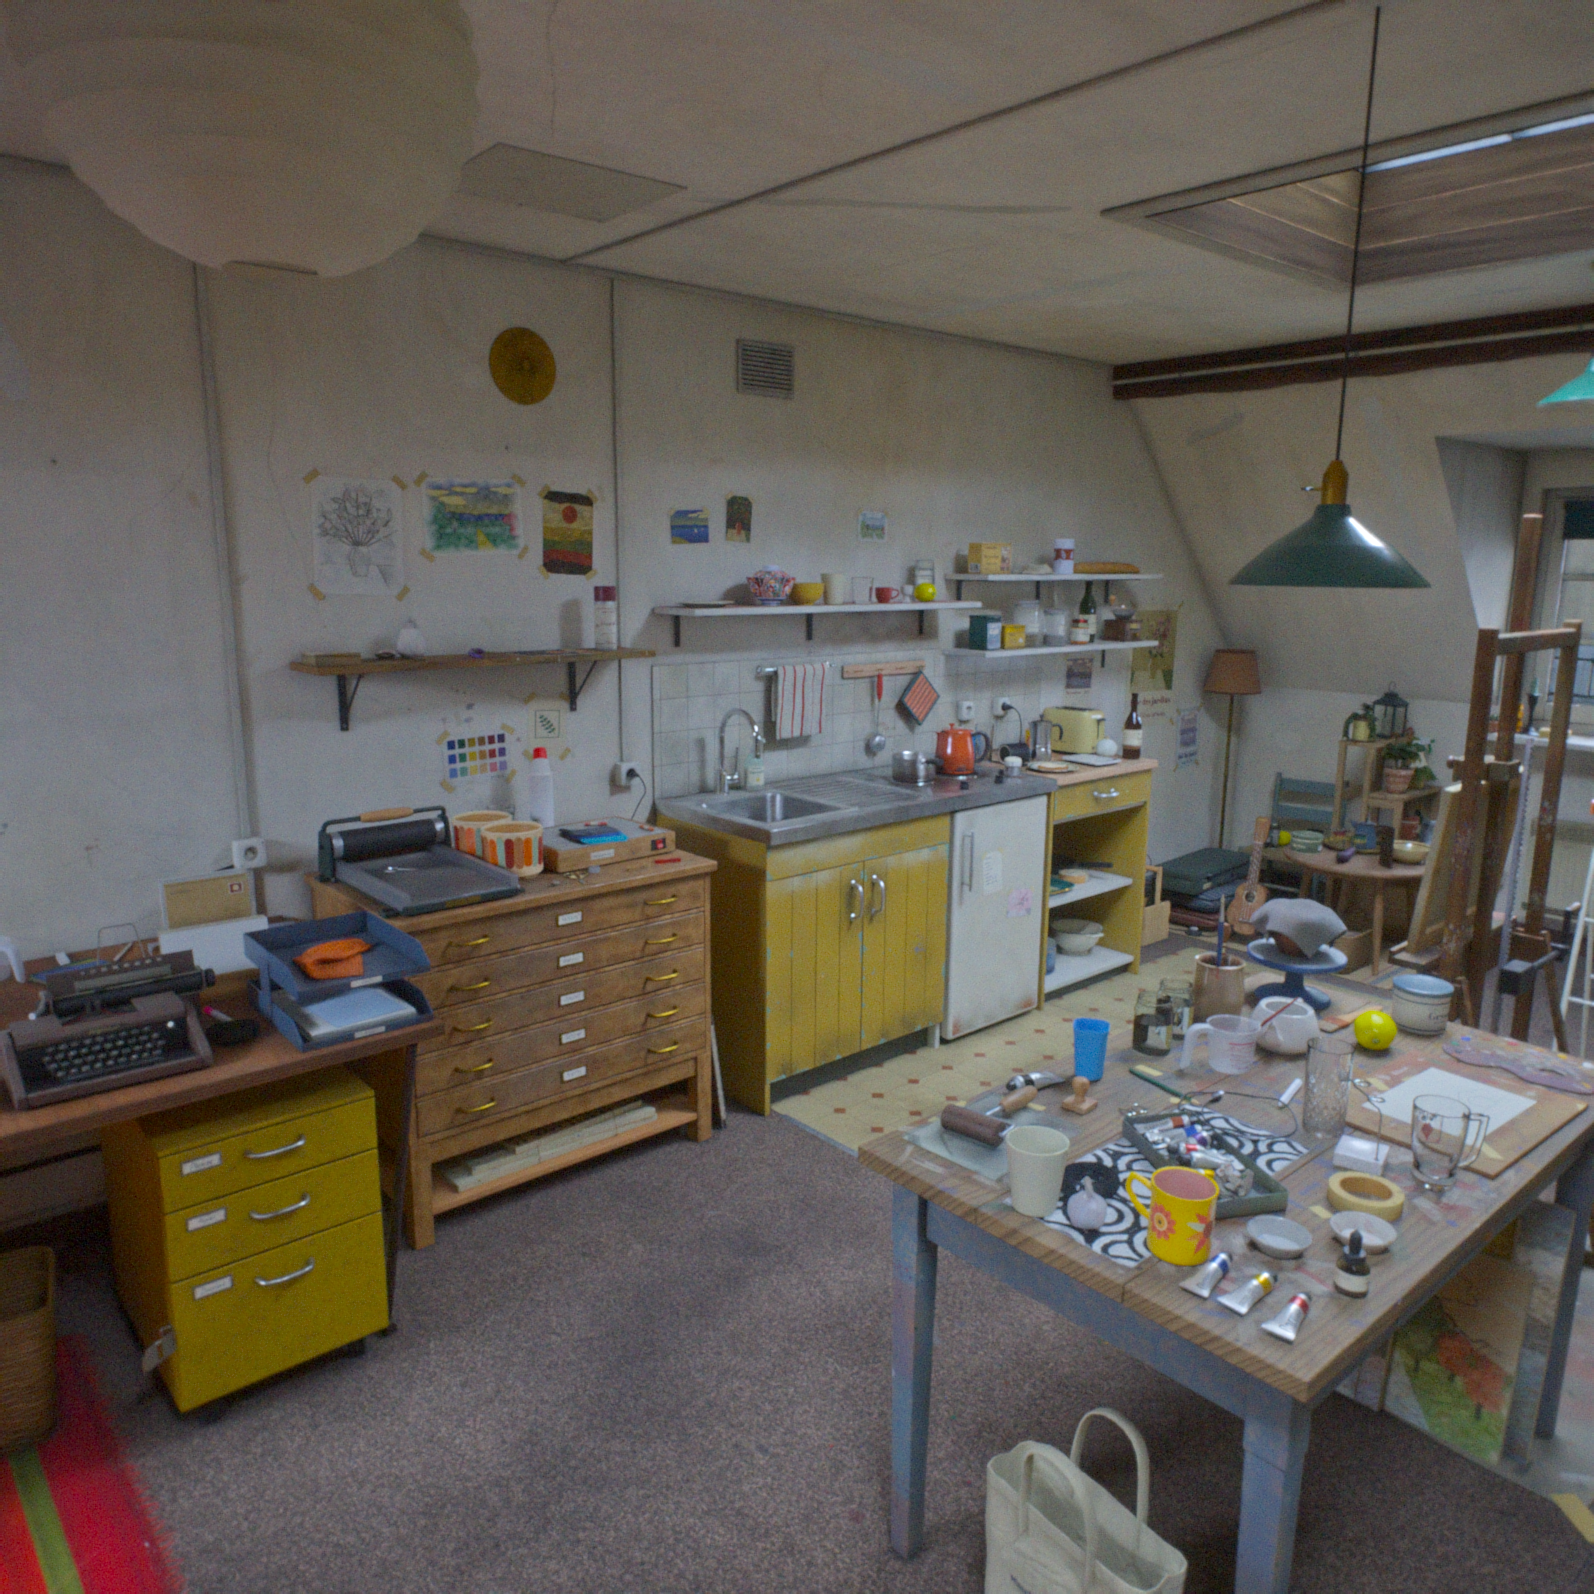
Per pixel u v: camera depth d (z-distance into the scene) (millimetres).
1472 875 2869
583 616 3661
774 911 3579
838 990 3812
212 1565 2034
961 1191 1800
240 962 2593
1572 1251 2269
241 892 2631
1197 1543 2098
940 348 4491
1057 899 4624
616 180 2683
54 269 2655
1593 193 3122
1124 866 4951
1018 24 1893
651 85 2152
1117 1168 1871
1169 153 2486
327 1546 2075
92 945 2907
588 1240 3010
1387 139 2392
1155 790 5918
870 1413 2410
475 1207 3157
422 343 3214
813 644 4294
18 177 2588
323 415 3075
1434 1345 2368
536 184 2717
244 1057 2279
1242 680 5838
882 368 4314
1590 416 4160
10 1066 2090
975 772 4429
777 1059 3679
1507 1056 2300
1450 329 4185
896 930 3950
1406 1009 2423
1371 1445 2335
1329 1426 2385
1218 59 2018
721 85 2149
